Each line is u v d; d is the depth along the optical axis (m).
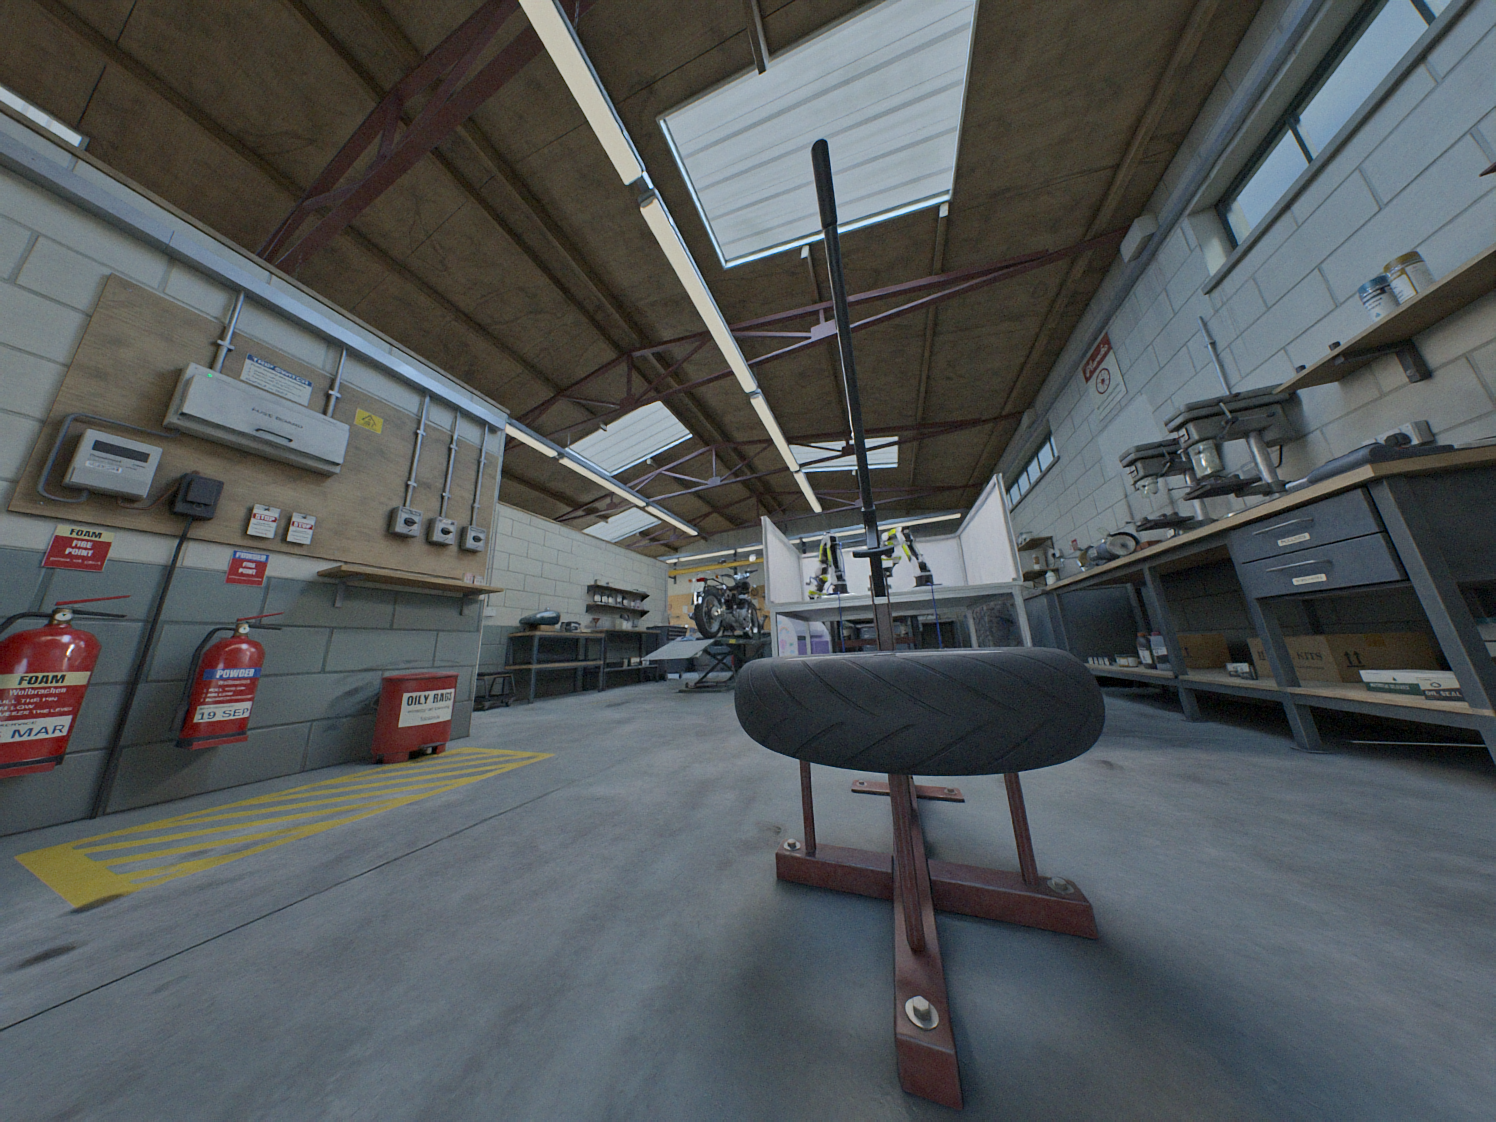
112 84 2.037
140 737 1.290
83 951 0.604
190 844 0.975
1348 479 1.038
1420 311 1.204
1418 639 1.309
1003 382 4.061
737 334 3.527
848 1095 0.361
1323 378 1.510
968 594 1.795
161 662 1.344
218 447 1.508
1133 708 2.142
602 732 2.190
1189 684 1.752
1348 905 0.572
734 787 1.197
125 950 0.602
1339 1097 0.341
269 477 1.626
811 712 0.475
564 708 3.365
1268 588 1.318
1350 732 1.471
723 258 3.102
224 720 1.354
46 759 1.068
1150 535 2.708
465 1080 0.390
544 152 2.504
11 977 0.558
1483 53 1.105
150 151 2.269
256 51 2.038
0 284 1.165
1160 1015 0.422
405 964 0.546
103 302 1.313
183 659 1.386
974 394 4.305
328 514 1.787
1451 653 0.914
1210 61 1.799
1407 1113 0.328
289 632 1.639
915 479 6.675
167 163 2.324
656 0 1.826
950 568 2.822
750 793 1.140
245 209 2.579
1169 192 2.199
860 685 0.453
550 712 3.148
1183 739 1.485
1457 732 1.330
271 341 1.694
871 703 0.438
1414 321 1.243
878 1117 0.343
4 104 1.198
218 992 0.513
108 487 1.246
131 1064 0.423
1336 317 1.516
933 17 1.813
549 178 2.654
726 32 1.898
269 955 0.577
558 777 1.386
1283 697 1.326
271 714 1.564
